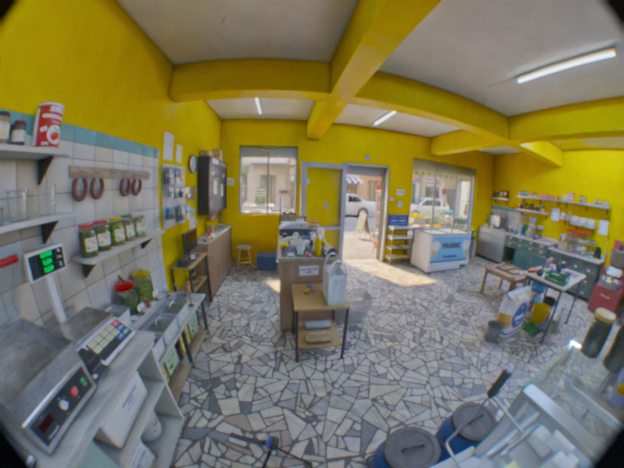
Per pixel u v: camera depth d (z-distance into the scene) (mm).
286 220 3697
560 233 2923
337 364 1806
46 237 586
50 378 241
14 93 256
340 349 2025
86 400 346
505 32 870
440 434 735
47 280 515
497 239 4419
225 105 3171
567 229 2519
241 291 3230
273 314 2659
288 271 2196
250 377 1584
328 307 1756
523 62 1098
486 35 1006
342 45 1518
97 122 924
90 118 850
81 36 516
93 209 1001
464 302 2806
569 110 1289
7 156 304
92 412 327
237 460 815
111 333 678
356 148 4358
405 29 910
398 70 1960
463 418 705
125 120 1219
